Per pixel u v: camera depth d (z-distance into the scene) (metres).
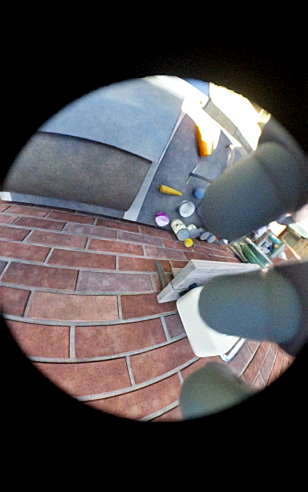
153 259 0.426
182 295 0.244
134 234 0.490
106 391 0.096
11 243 0.167
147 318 0.252
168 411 0.093
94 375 0.110
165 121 0.126
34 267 0.182
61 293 0.189
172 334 0.240
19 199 0.236
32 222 0.251
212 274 0.228
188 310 0.199
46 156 0.107
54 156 0.114
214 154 0.374
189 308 0.198
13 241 0.176
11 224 0.195
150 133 0.135
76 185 0.189
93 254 0.312
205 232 0.665
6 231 0.169
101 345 0.159
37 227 0.254
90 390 0.086
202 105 0.483
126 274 0.319
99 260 0.309
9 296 0.105
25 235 0.211
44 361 0.082
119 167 0.177
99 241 0.362
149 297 0.297
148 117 0.115
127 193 0.241
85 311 0.192
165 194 0.478
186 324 0.194
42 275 0.184
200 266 0.184
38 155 0.097
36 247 0.215
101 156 0.149
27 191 0.162
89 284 0.241
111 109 0.089
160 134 0.140
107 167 0.171
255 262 0.785
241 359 0.228
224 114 0.665
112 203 0.281
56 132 0.080
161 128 0.133
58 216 0.339
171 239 0.614
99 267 0.292
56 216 0.333
